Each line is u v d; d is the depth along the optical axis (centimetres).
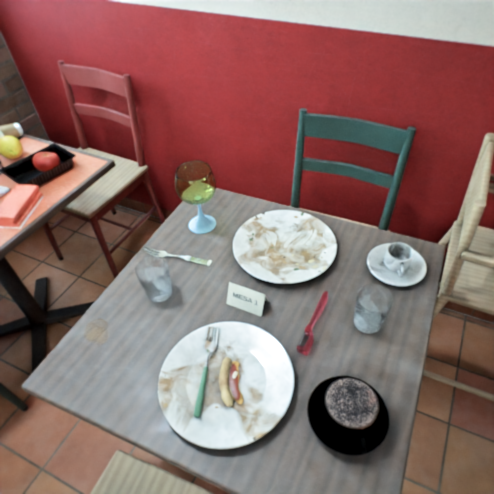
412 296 96.7
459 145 132.0
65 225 231.3
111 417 79.2
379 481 70.0
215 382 82.6
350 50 126.6
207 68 152.9
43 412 157.2
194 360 86.0
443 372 162.9
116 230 227.0
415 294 97.1
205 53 149.0
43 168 132.0
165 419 78.6
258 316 94.3
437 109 127.4
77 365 87.2
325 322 92.5
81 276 204.5
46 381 84.9
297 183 155.2
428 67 120.4
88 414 79.8
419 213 156.0
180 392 81.0
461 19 109.1
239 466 72.4
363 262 104.6
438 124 130.3
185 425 75.9
